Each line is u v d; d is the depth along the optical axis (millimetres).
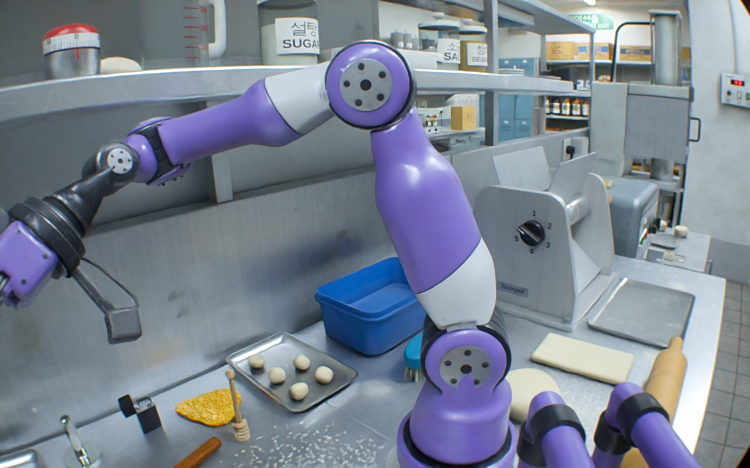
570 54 5232
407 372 686
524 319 826
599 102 1770
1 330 458
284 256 782
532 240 773
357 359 728
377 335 713
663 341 692
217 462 504
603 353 665
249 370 697
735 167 2536
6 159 482
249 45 718
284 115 321
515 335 772
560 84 1023
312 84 313
